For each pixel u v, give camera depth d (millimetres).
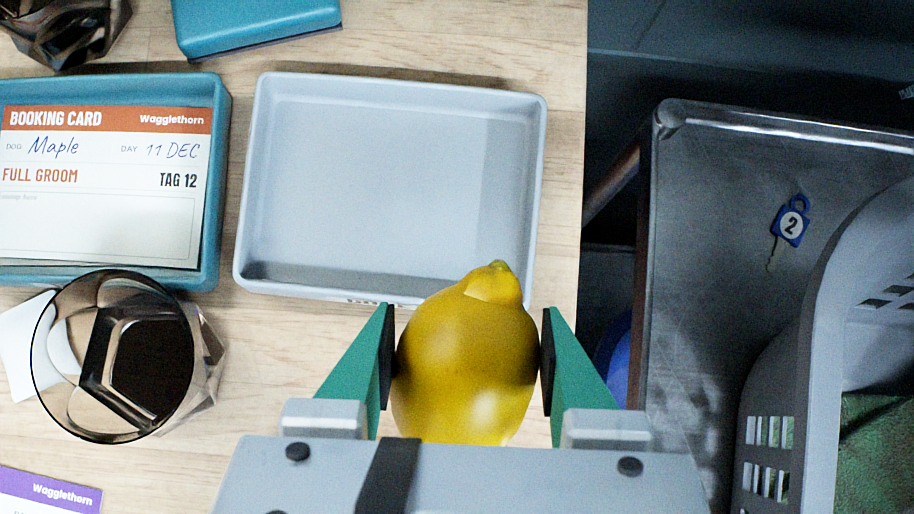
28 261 495
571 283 464
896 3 493
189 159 479
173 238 481
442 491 181
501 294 252
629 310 934
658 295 620
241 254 454
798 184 604
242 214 452
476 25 468
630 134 851
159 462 495
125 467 497
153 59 492
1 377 506
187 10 460
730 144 610
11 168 493
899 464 566
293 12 453
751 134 608
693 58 647
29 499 503
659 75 688
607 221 1249
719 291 614
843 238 383
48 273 495
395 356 270
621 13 586
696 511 168
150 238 483
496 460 188
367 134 471
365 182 471
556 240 464
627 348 1050
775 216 607
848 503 580
